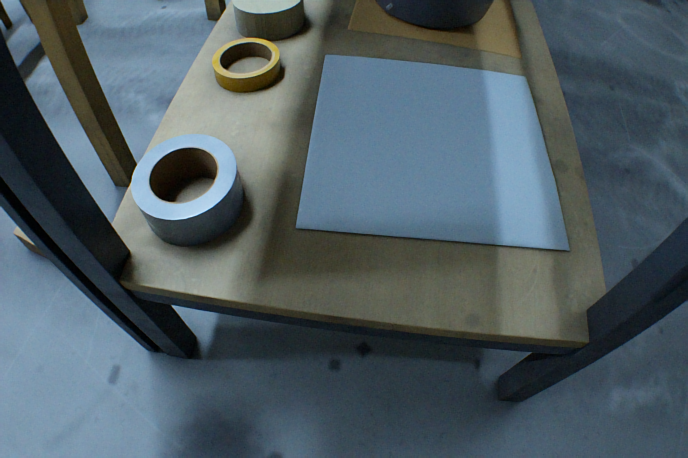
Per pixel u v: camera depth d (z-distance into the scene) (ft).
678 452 1.854
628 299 1.132
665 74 3.762
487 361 2.208
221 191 1.395
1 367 2.031
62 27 1.714
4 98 0.750
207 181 1.621
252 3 2.011
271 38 2.088
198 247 1.471
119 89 3.255
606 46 3.890
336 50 2.067
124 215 1.530
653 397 2.067
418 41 2.136
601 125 3.214
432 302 1.393
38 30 1.673
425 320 1.360
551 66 2.098
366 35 2.146
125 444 1.904
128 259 1.436
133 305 1.556
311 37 2.123
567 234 1.546
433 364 2.198
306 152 1.708
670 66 3.872
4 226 2.539
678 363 2.168
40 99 3.221
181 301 1.473
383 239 1.511
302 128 1.776
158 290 1.400
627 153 3.066
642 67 3.764
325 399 2.091
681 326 2.300
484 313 1.376
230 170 1.441
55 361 2.096
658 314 1.078
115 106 3.147
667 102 3.493
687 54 4.120
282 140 1.738
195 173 1.614
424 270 1.453
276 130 1.767
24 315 2.220
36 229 1.169
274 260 1.456
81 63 1.945
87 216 1.168
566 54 3.719
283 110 1.830
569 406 2.070
